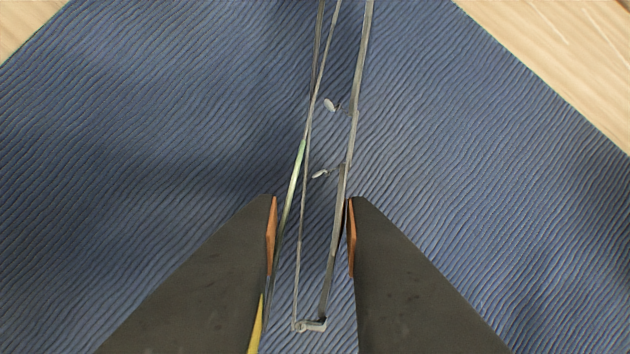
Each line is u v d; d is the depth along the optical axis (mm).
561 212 197
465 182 193
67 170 173
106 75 179
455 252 189
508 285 191
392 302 112
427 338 102
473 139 196
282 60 189
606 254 198
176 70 182
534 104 201
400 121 192
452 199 192
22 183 170
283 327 177
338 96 190
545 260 194
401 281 119
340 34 193
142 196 175
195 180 179
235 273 121
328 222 184
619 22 215
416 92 195
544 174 198
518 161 197
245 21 188
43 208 170
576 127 203
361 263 127
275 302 178
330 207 184
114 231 173
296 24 191
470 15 206
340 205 140
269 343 176
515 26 208
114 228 173
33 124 173
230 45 186
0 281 166
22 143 172
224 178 180
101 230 172
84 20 180
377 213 149
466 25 201
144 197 175
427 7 200
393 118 192
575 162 201
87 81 178
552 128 201
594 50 212
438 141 194
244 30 188
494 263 191
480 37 202
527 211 195
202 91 183
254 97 185
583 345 192
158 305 110
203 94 183
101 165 175
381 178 189
